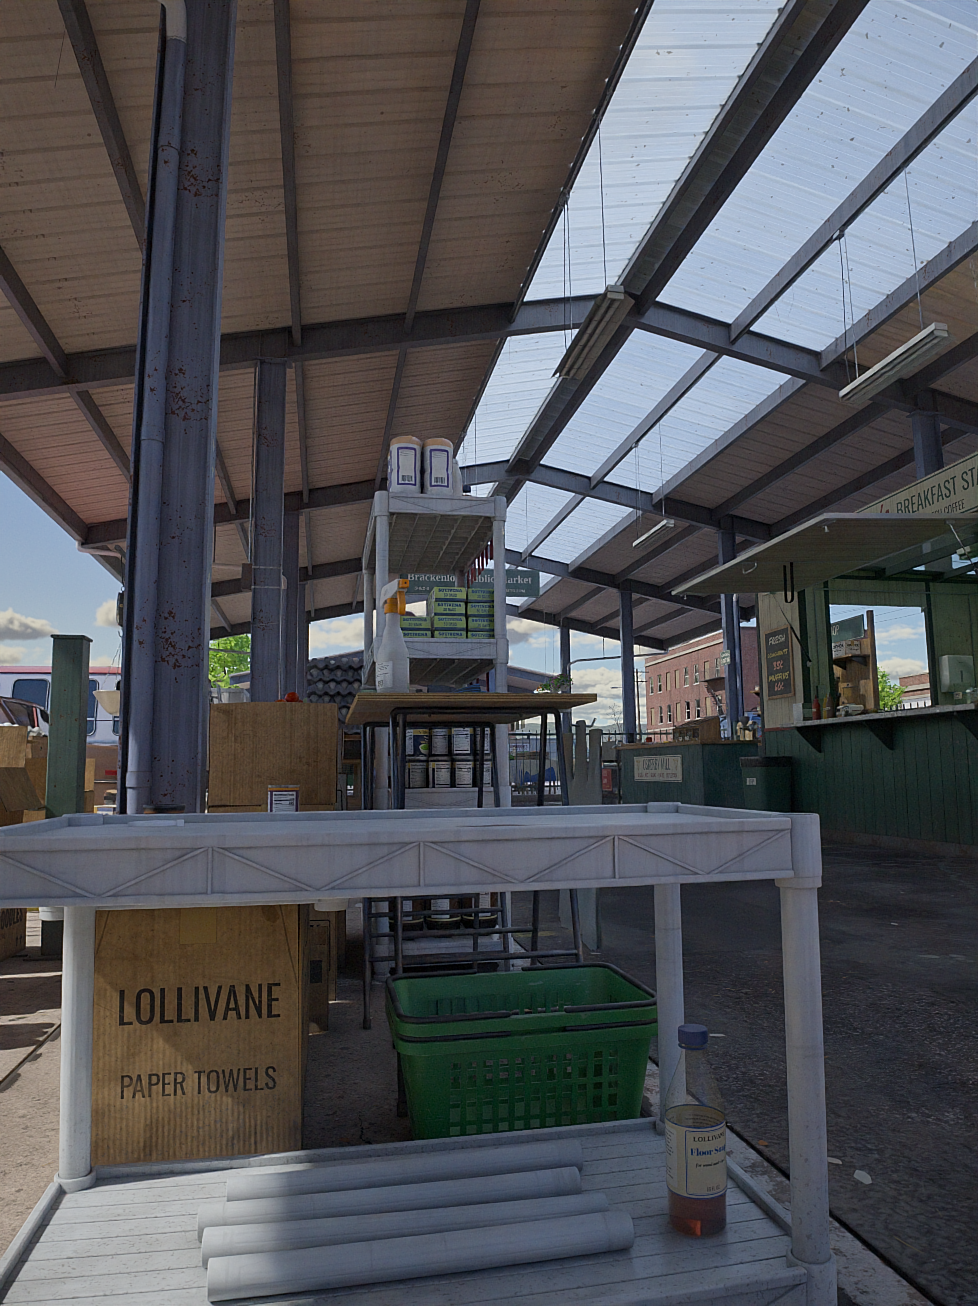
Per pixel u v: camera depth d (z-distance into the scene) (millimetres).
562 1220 889
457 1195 965
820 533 5167
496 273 8351
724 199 7383
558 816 1199
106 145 5338
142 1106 1138
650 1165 1091
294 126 5842
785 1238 906
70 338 7773
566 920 1871
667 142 6872
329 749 2316
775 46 5730
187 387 3116
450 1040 1233
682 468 13474
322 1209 934
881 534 5287
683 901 3816
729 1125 1417
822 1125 852
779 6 5622
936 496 5475
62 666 2872
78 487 11323
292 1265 818
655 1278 840
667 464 13498
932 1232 1056
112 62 4932
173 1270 858
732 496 14164
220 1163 1091
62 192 5905
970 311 8436
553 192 7228
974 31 5596
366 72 5472
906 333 9006
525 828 823
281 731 2295
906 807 5771
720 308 9260
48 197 5920
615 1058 1294
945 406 9992
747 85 6085
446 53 5477
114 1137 1125
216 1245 858
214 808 2238
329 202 6715
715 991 2276
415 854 804
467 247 7787
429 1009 1490
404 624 2661
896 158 6632
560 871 829
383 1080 1654
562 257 8325
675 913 1221
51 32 4654
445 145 6070
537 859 826
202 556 3053
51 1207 983
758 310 8861
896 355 6646
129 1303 800
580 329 6136
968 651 8214
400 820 1156
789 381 10332
